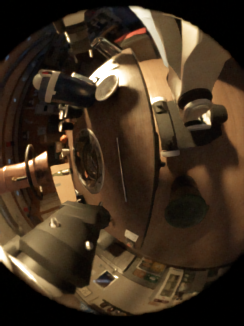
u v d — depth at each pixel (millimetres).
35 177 187
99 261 1270
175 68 75
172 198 465
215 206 355
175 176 727
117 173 280
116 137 256
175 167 718
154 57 393
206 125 258
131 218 275
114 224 370
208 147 437
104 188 348
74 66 1651
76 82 177
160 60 398
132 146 225
